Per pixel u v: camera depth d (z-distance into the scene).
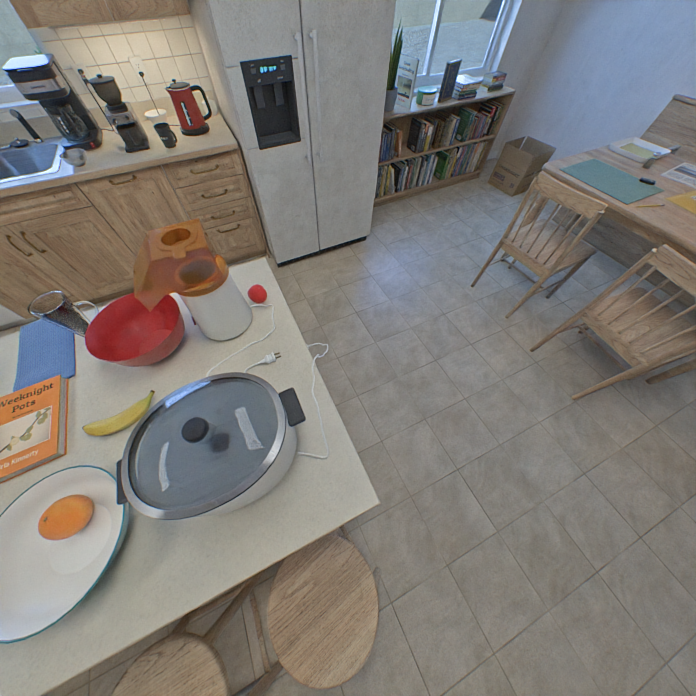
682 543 1.233
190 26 1.562
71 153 1.436
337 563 0.733
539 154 2.725
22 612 0.457
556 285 1.961
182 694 0.611
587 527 1.272
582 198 1.279
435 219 2.648
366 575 0.717
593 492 1.350
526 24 2.322
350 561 0.734
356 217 2.161
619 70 2.179
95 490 0.571
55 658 0.451
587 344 1.829
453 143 2.639
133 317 0.791
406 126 2.541
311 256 2.340
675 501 1.324
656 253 1.086
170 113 1.802
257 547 0.529
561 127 2.653
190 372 0.745
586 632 1.082
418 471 1.414
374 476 1.404
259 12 1.117
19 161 1.596
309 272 2.259
